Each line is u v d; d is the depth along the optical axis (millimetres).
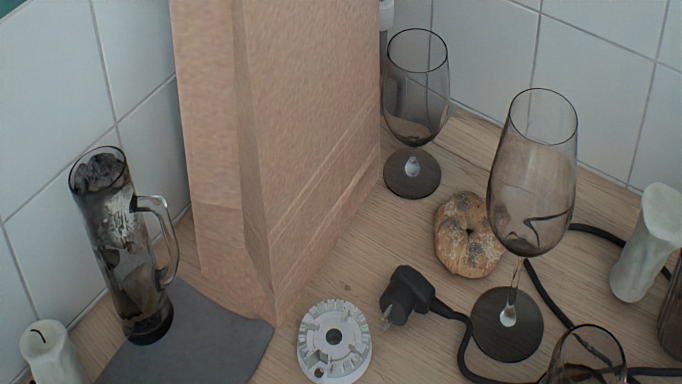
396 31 940
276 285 653
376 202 795
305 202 670
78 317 687
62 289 658
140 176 723
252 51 539
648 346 615
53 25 585
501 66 845
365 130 761
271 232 623
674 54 682
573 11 750
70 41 605
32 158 594
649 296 659
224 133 633
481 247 705
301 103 624
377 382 623
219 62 601
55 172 621
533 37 799
